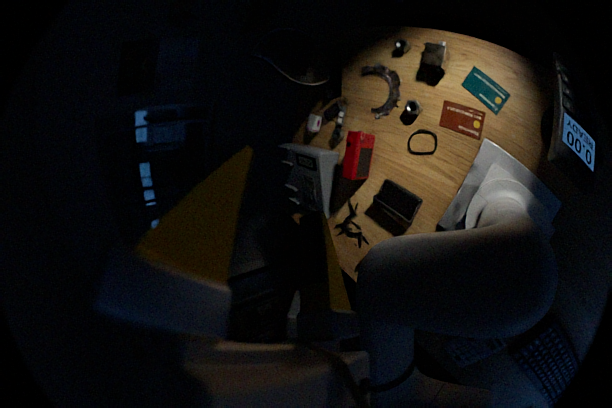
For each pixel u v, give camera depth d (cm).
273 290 359.2
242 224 214.2
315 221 8.5
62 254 76.8
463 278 8.2
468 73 20.3
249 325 326.9
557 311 9.2
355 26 97.4
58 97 37.5
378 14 96.5
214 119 134.5
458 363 27.0
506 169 19.7
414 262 11.5
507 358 17.0
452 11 52.1
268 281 377.9
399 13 83.3
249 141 165.8
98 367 62.6
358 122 43.9
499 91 16.8
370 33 32.7
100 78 59.4
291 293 305.2
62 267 72.2
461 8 45.1
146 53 73.0
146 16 52.4
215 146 149.7
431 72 25.0
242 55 116.0
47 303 36.5
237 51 111.8
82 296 92.6
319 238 8.0
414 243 12.7
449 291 8.7
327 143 53.9
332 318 6.1
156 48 75.3
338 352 5.9
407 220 36.3
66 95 43.2
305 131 60.5
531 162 15.6
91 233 106.4
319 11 79.8
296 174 60.0
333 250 8.3
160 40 73.1
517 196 15.0
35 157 37.9
